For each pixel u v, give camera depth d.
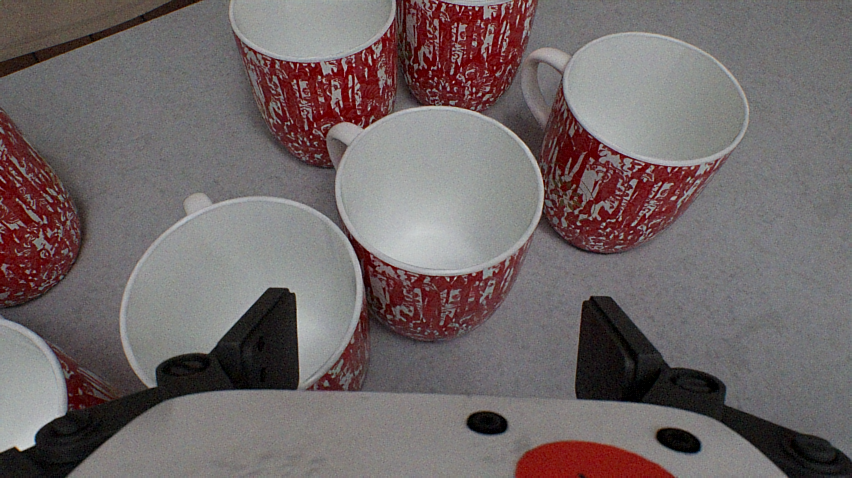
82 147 0.342
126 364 0.271
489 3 0.279
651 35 0.269
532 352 0.279
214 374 0.109
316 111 0.282
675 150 0.304
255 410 0.083
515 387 0.270
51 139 0.344
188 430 0.077
